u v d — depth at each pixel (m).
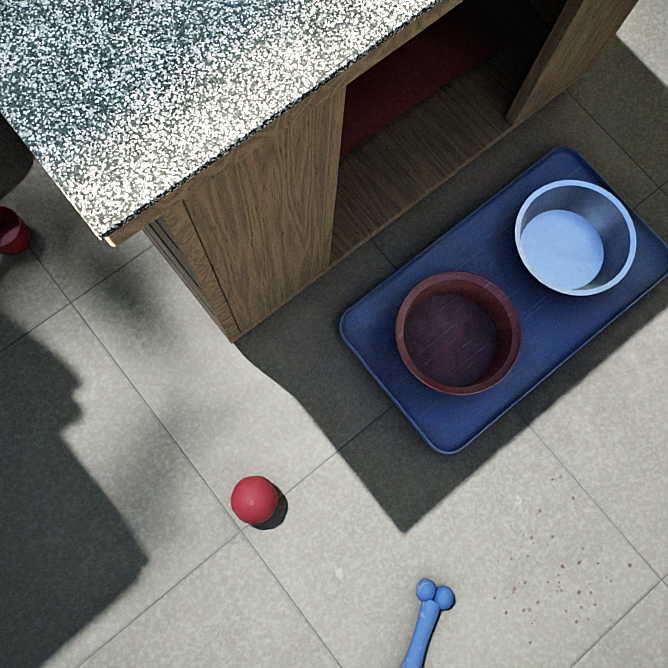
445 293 0.951
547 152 1.023
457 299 0.954
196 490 0.889
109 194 0.313
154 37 0.332
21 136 0.317
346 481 0.900
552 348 0.948
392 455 0.910
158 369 0.923
